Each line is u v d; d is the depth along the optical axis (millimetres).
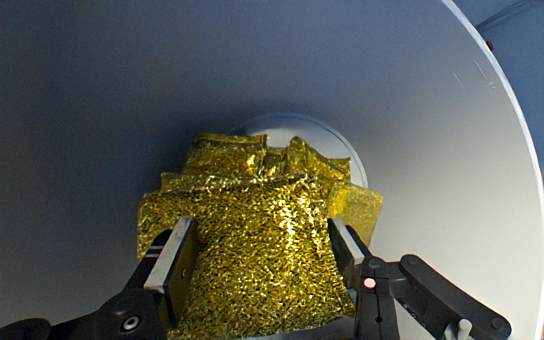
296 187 75
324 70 150
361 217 156
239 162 88
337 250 72
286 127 199
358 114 204
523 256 102
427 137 178
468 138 156
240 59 92
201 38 58
